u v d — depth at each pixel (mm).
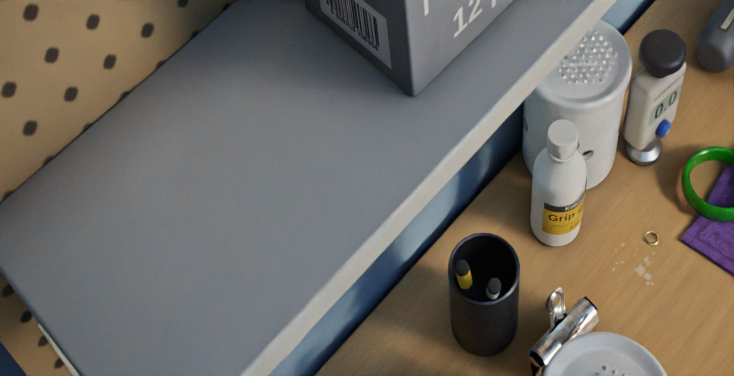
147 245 461
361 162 473
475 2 487
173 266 453
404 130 480
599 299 876
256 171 477
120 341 435
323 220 457
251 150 485
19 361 555
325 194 465
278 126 491
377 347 876
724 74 994
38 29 452
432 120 481
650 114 877
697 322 853
